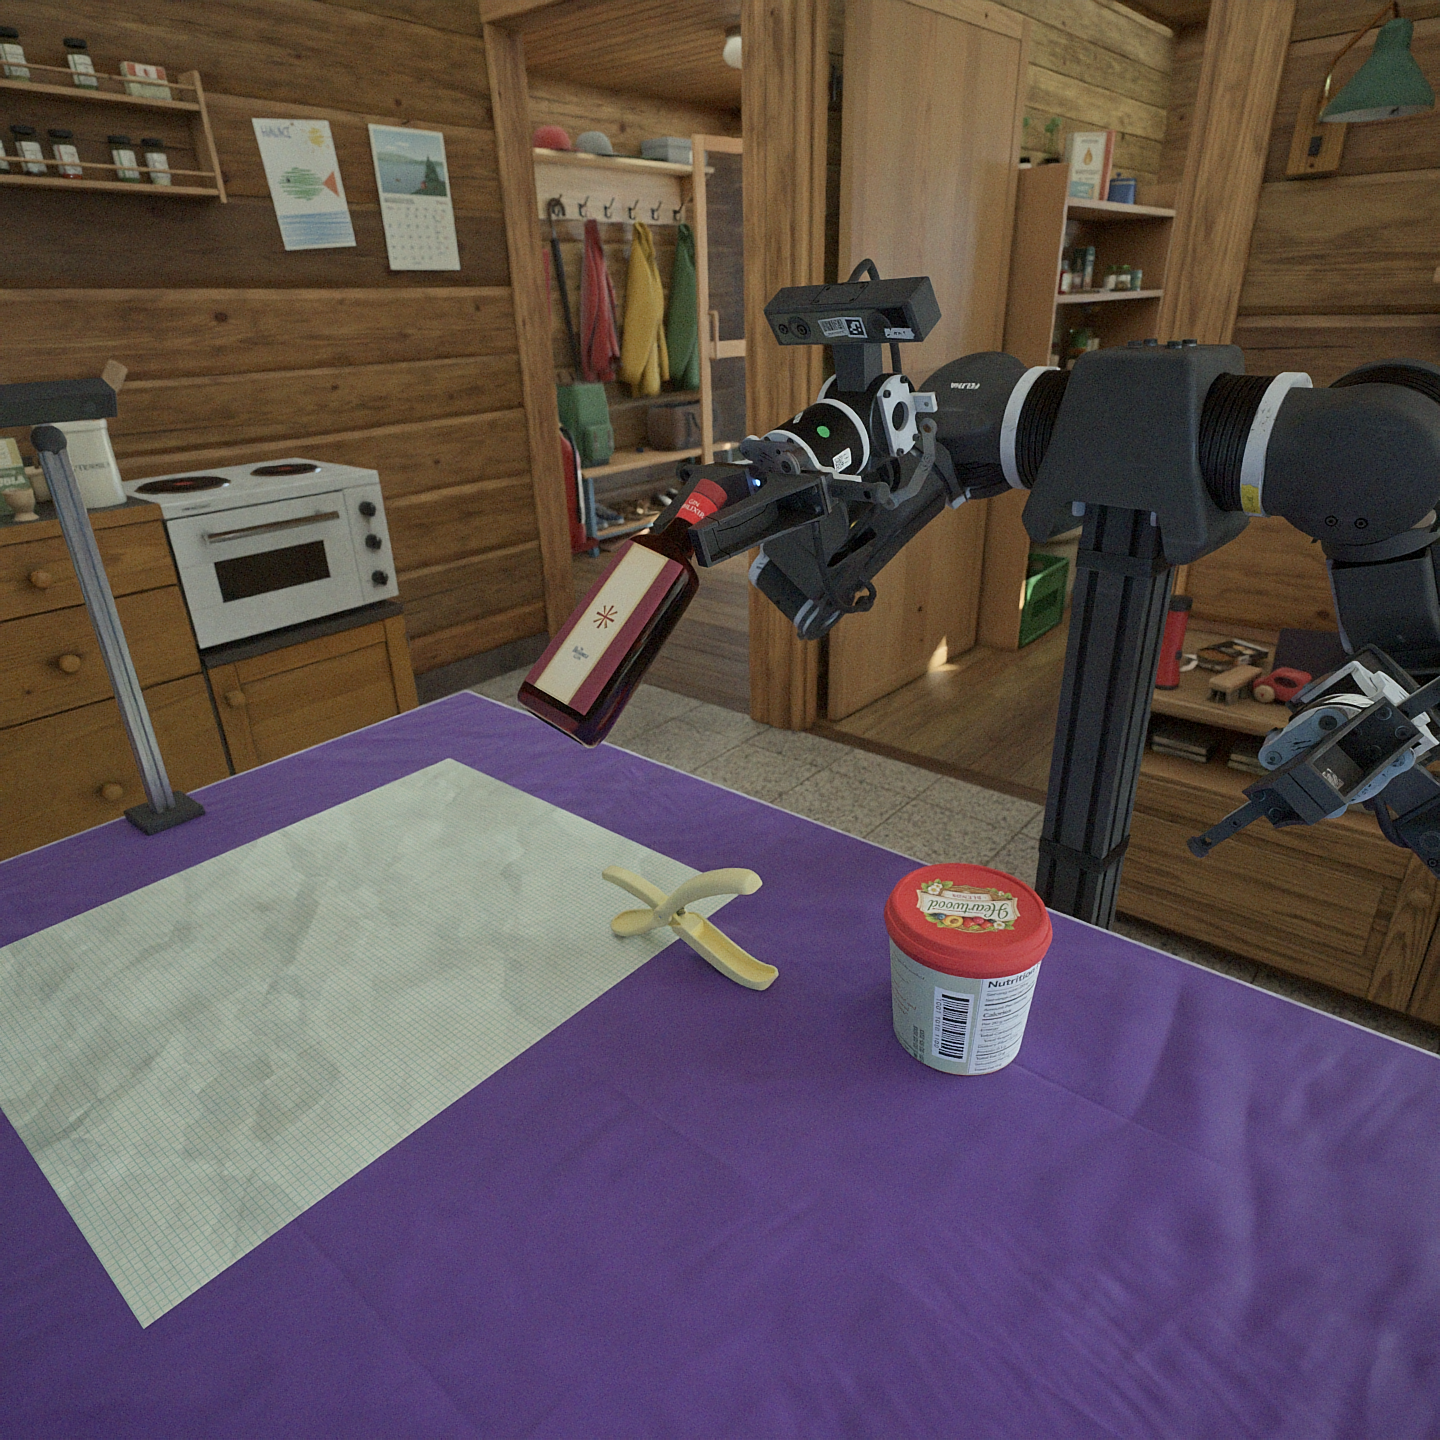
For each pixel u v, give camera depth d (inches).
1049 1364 19.35
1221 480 27.60
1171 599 70.06
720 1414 18.64
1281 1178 23.18
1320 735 20.11
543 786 42.73
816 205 96.33
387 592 96.23
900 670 130.25
